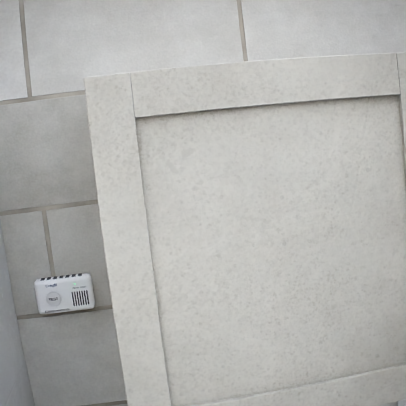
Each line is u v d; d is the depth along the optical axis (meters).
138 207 0.847
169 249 0.868
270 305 0.900
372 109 0.889
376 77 0.876
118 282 0.855
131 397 0.877
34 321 1.143
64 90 1.103
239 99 0.850
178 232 0.867
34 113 1.099
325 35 1.163
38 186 1.116
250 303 0.895
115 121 0.828
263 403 0.910
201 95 0.842
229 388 0.906
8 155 1.101
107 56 1.107
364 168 0.898
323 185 0.891
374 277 0.921
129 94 0.827
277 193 0.882
